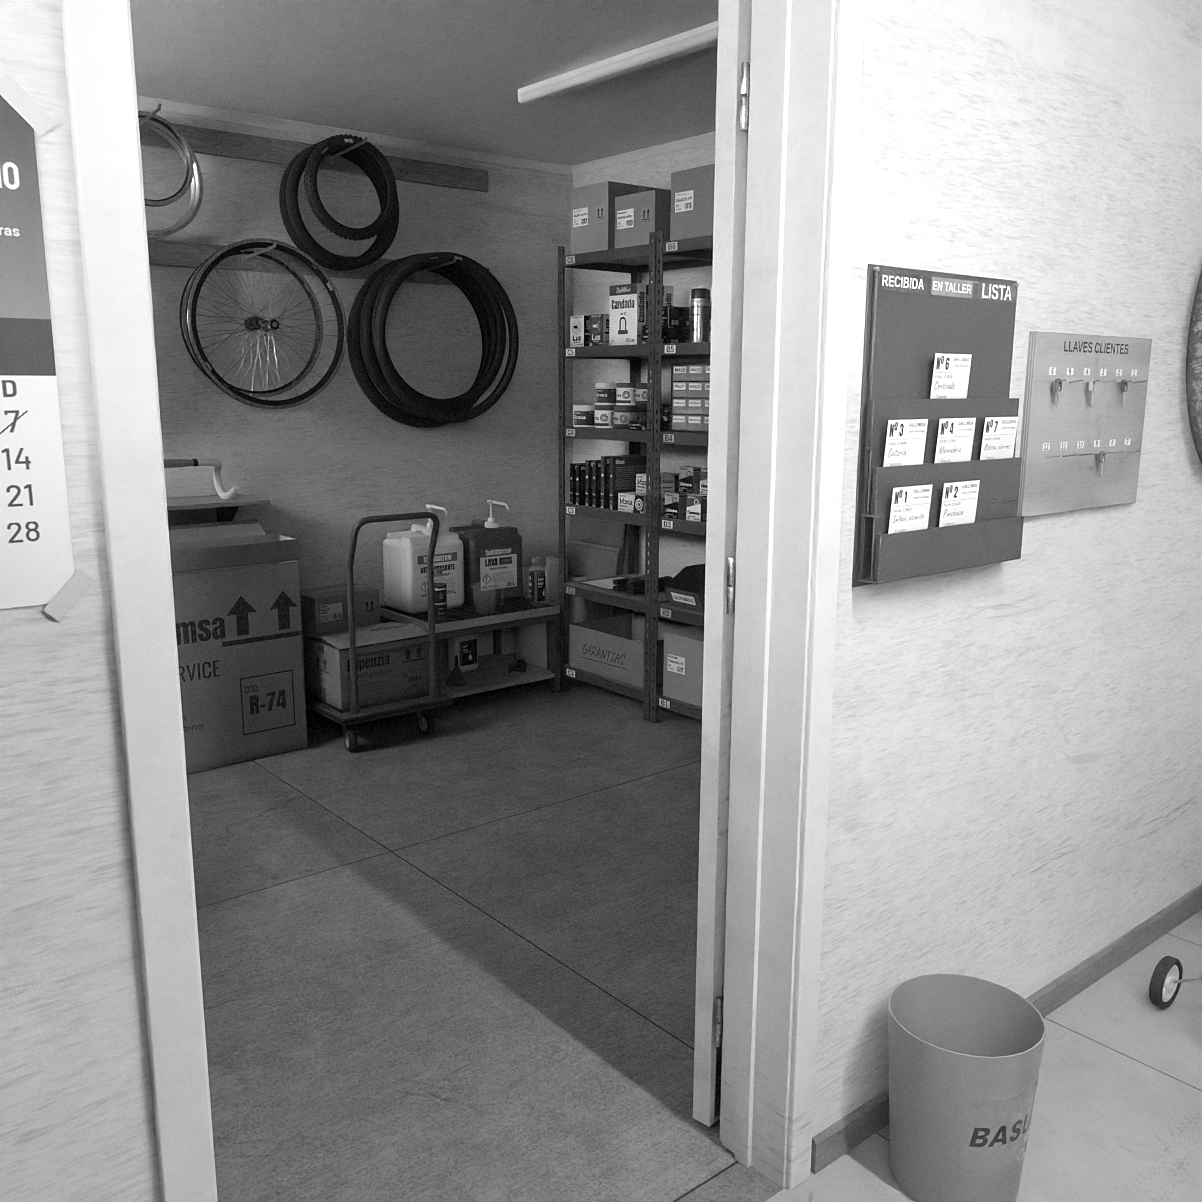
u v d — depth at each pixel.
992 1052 2.008
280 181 4.396
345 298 4.646
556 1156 2.011
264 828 3.485
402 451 4.930
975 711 2.096
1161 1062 2.299
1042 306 2.027
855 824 1.901
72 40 0.953
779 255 1.675
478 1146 2.036
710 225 4.045
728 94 1.732
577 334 4.722
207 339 4.309
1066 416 2.114
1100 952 2.612
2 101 0.935
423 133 4.571
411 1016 2.453
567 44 3.366
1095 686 2.398
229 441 4.426
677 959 2.702
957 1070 1.793
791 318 1.682
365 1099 2.168
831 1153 1.992
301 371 4.474
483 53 3.462
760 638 1.799
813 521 1.705
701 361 4.777
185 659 3.886
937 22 1.710
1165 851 2.784
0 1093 1.061
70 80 0.957
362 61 3.554
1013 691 2.176
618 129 4.483
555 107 4.132
